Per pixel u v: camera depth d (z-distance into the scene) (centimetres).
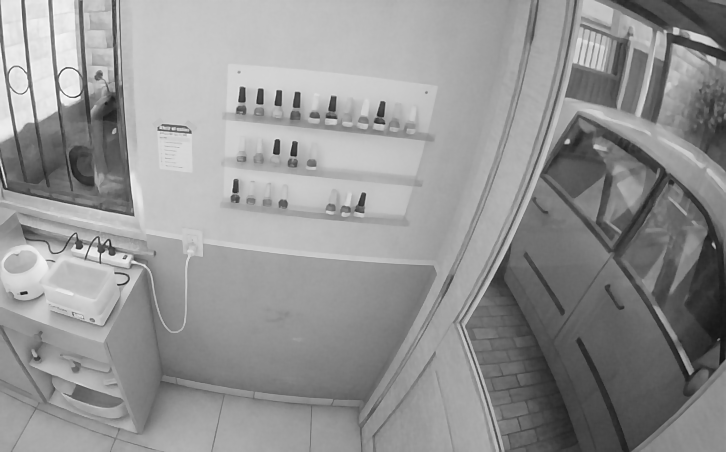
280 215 107.4
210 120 99.0
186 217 113.3
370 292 114.5
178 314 133.6
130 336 112.0
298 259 113.0
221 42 90.2
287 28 86.3
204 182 107.0
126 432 130.0
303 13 84.2
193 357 145.0
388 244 105.7
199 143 102.3
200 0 86.8
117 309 100.8
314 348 130.4
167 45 92.7
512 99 71.6
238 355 139.1
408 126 86.1
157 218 115.4
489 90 82.7
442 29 79.5
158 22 90.6
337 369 134.7
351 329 123.2
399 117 86.7
